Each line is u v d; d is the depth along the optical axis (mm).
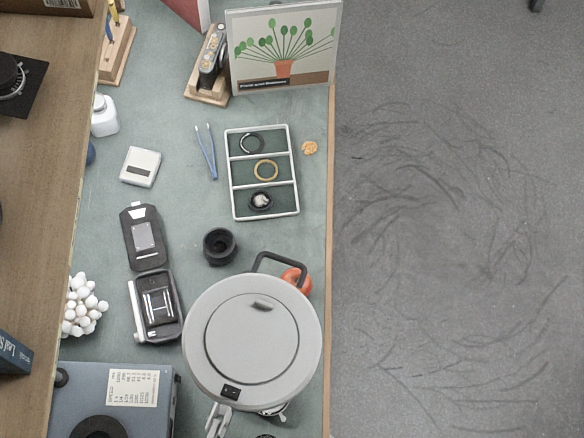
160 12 1717
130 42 1676
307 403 1416
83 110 1128
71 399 1327
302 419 1405
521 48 2718
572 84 2669
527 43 2726
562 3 2790
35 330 1010
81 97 1136
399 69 2677
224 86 1620
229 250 1488
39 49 1164
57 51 1164
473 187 2521
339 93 2638
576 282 2411
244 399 1068
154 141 1602
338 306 2368
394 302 2376
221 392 1069
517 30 2745
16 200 1075
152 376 1343
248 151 1588
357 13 2758
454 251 2440
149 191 1561
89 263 1504
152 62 1670
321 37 1487
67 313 1390
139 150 1578
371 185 2517
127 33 1661
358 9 2764
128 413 1320
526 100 2642
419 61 2690
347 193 2505
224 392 1064
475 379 2296
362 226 2464
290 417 1406
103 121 1549
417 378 2294
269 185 1563
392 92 2644
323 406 1414
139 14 1714
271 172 1576
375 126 2595
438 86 2656
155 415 1320
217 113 1629
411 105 2627
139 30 1699
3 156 1099
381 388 2281
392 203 2495
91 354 1440
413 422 2247
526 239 2459
